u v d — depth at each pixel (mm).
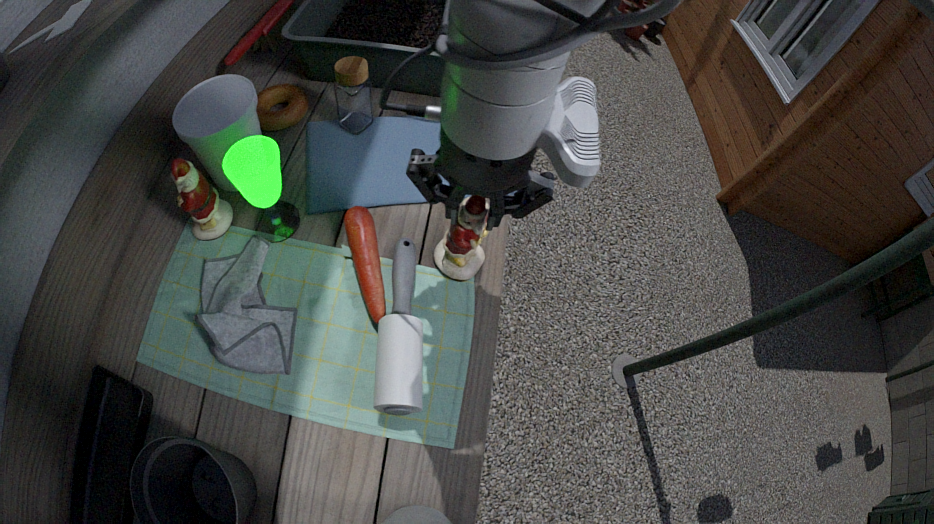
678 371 1465
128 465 272
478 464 397
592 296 1541
